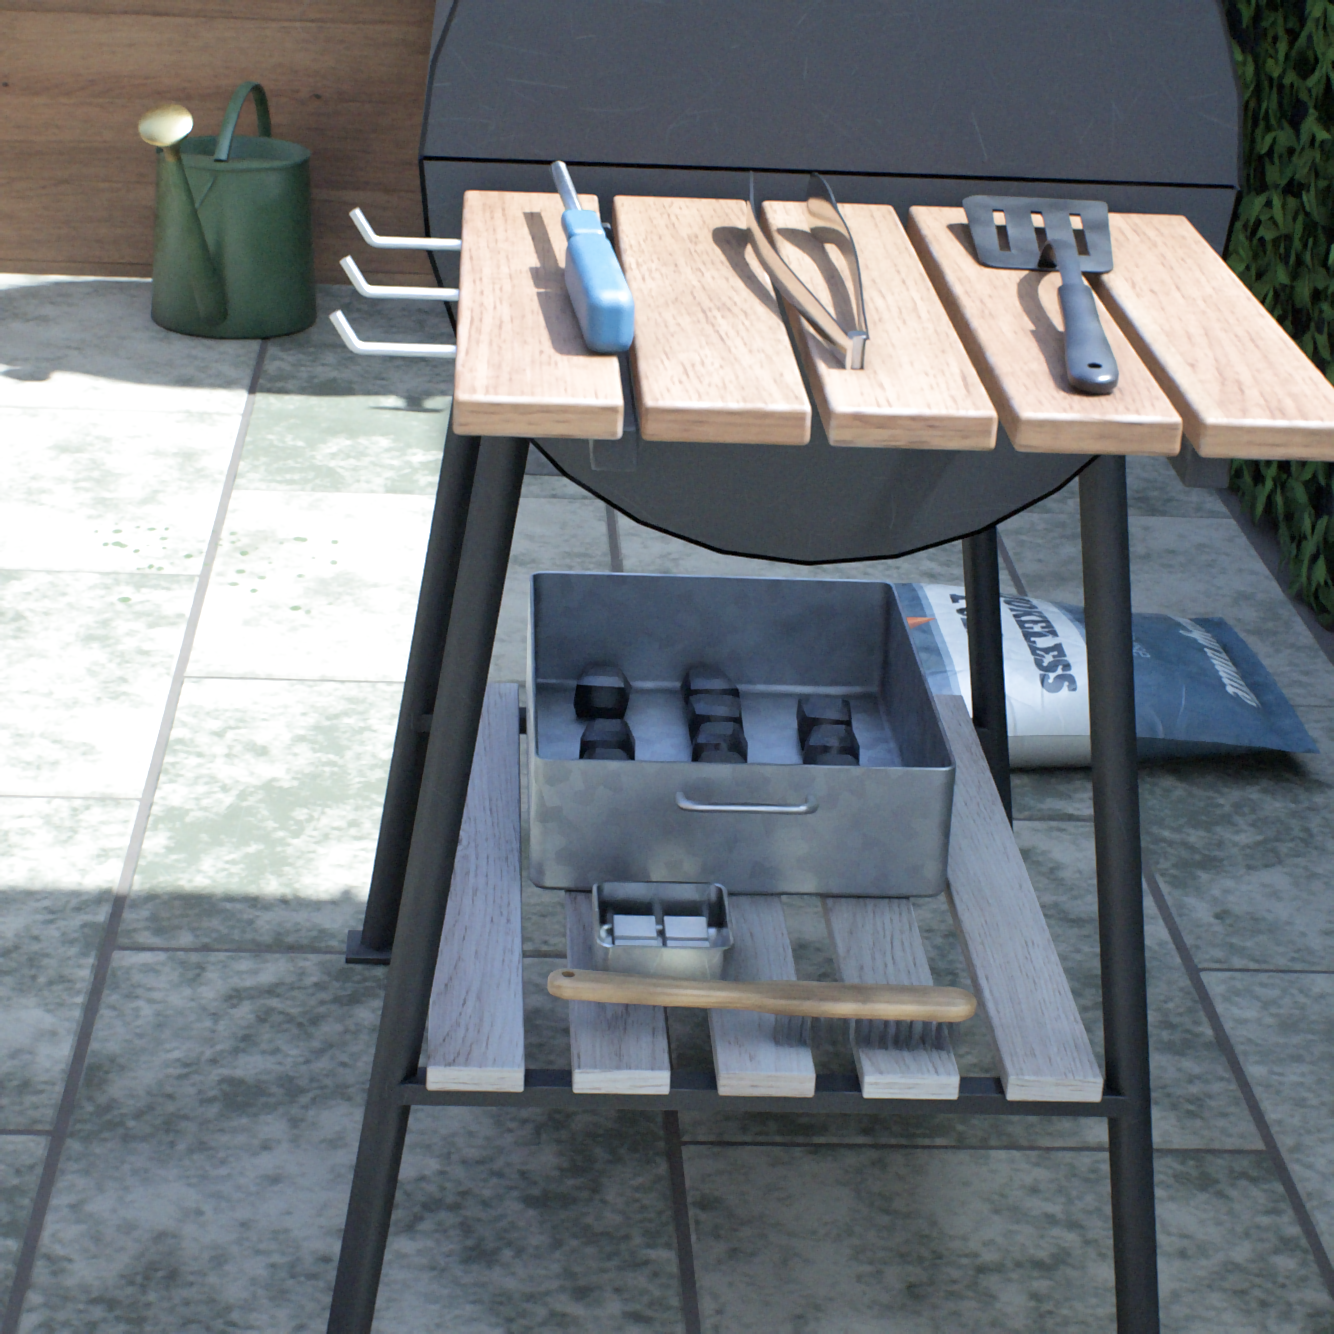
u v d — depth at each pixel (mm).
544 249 1567
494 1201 2223
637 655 2504
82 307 4392
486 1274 2134
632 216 1642
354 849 2762
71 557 3432
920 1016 1956
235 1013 2468
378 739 2995
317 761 2940
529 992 2523
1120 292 1540
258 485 3695
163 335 4277
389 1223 1984
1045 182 1711
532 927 2634
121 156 4487
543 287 1497
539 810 2139
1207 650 3094
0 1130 2289
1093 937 2666
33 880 2673
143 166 4494
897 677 2437
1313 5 3511
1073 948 2645
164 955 2555
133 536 3506
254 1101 2340
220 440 3849
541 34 1667
